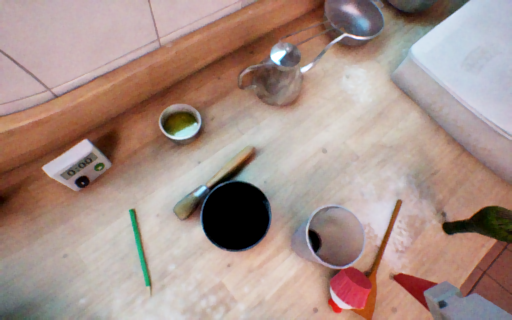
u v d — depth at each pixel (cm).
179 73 60.1
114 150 54.9
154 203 52.3
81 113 50.0
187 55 57.3
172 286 47.7
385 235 56.0
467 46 66.0
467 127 63.7
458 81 61.2
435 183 62.8
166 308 46.3
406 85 69.5
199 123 55.5
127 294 46.2
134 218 50.2
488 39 67.4
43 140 49.2
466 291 145.4
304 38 73.3
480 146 64.2
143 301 46.2
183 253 49.9
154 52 53.0
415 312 51.9
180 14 51.5
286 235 53.7
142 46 51.7
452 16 68.9
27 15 37.0
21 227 47.9
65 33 40.5
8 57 39.6
